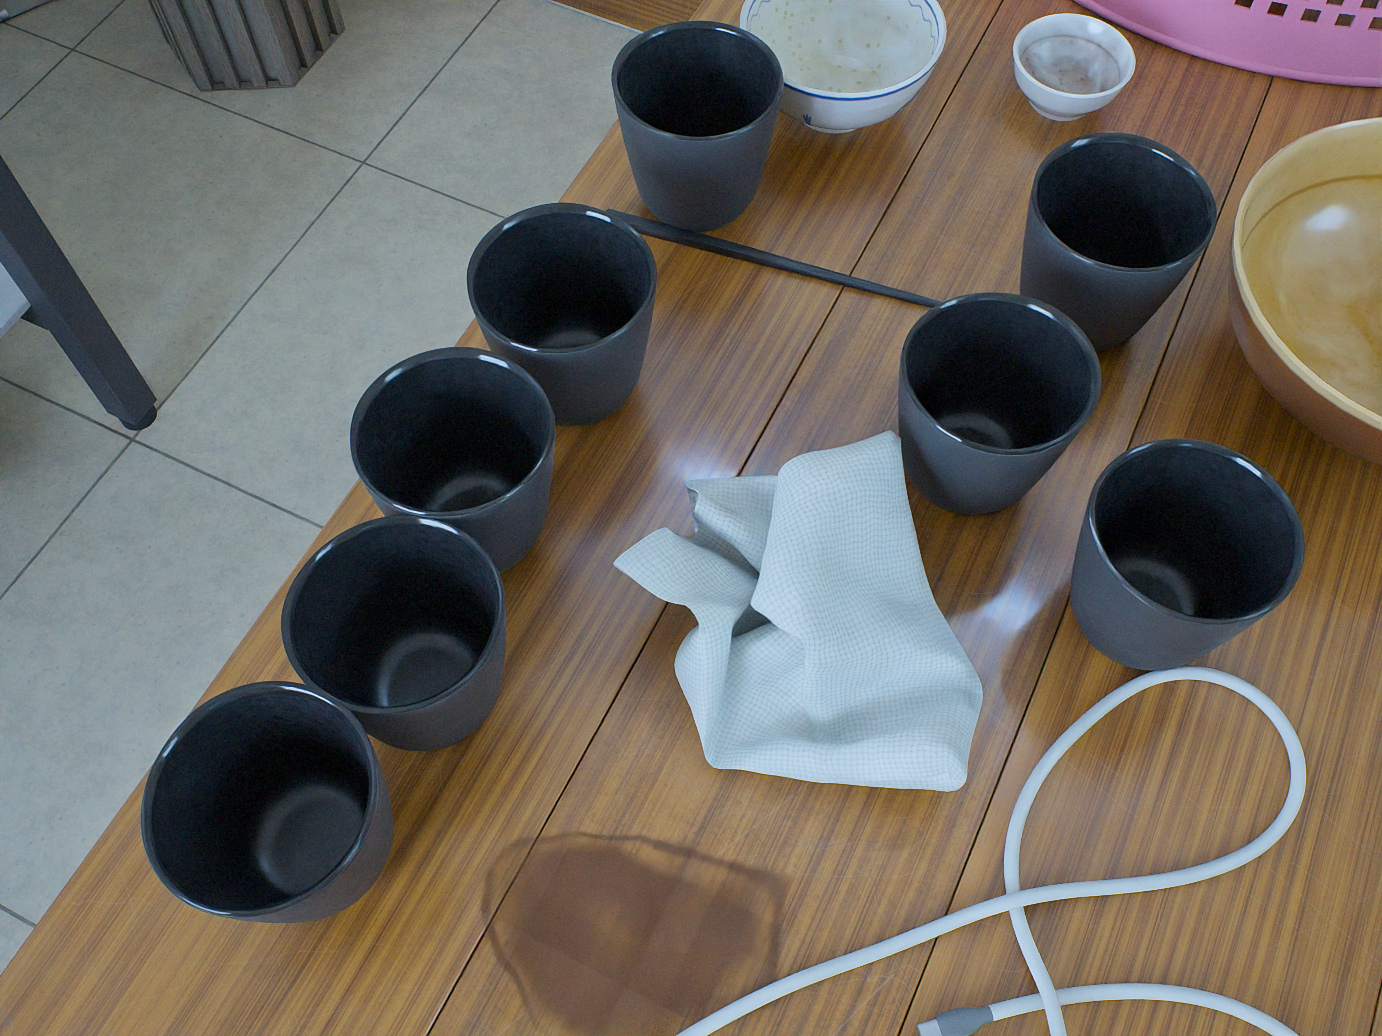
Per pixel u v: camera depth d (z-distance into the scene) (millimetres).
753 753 557
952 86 775
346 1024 519
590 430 656
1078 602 575
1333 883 546
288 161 1759
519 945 533
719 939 534
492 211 1716
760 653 560
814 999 523
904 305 695
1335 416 574
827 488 552
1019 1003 515
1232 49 774
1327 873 548
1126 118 762
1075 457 648
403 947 533
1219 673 585
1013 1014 514
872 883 546
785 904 541
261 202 1723
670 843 554
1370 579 615
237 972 528
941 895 543
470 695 515
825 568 543
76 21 1893
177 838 490
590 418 640
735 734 574
